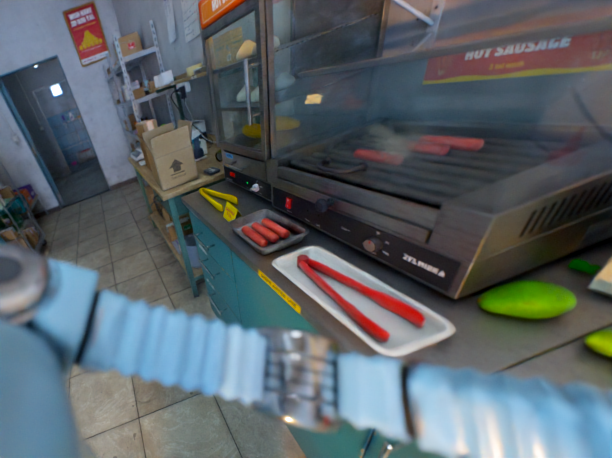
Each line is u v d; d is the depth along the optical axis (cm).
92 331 22.7
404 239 49.0
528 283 39.0
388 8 67.7
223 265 104.3
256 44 67.3
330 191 61.7
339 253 63.4
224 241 86.1
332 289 52.1
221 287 120.3
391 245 51.7
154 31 240.3
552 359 35.6
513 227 37.7
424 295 48.4
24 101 639.8
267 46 66.3
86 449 20.7
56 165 726.6
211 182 145.3
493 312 42.5
